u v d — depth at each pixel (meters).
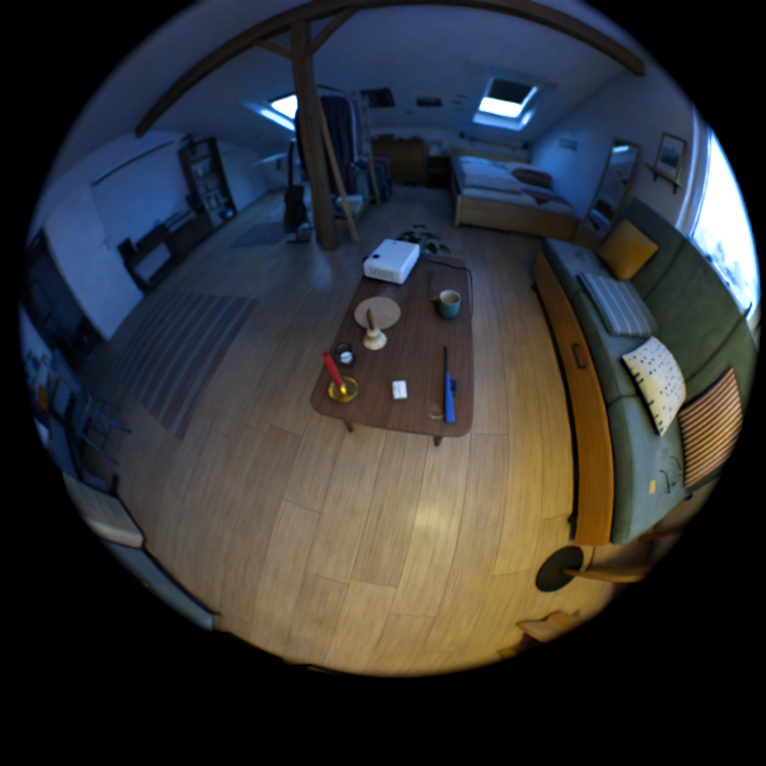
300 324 1.437
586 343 0.840
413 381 0.683
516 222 2.108
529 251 1.988
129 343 1.321
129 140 0.870
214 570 0.299
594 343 0.764
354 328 0.845
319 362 1.228
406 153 3.188
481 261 1.856
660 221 0.612
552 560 0.350
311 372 1.183
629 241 0.857
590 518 0.371
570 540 0.401
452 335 0.800
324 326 1.416
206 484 0.670
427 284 1.005
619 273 0.951
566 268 1.086
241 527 0.553
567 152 1.791
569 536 0.421
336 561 0.506
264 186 4.233
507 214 2.074
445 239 2.142
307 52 0.769
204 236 2.988
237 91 1.371
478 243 2.082
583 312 0.883
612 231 1.314
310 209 3.040
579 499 0.505
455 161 3.415
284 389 1.107
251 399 1.055
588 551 0.298
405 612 0.298
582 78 0.706
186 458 0.743
